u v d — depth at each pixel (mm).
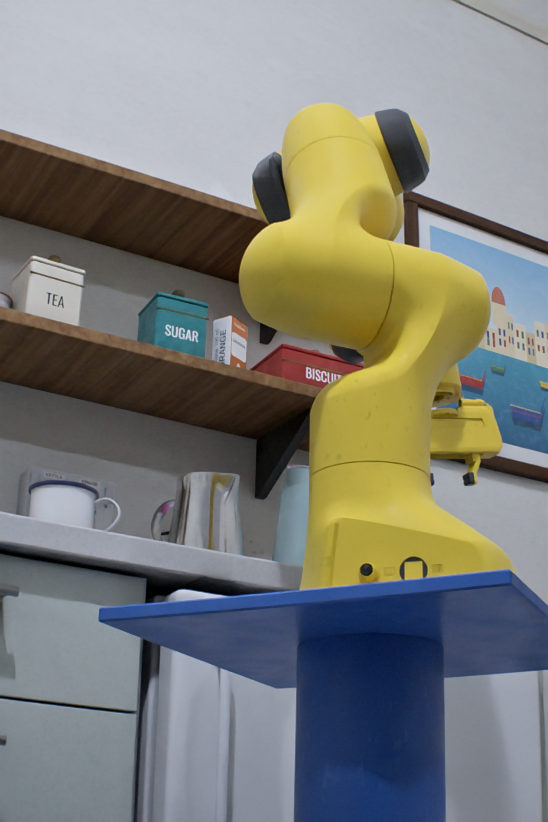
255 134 2392
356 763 936
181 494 1575
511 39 2941
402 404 1071
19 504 1868
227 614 924
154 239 2097
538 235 2732
